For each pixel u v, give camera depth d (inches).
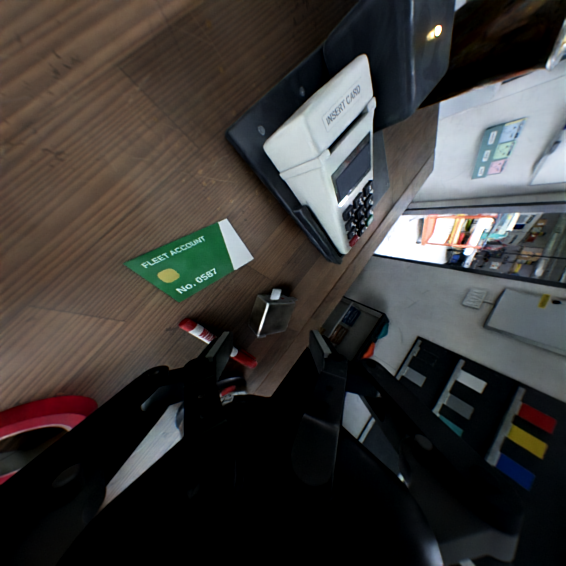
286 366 11.55
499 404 40.35
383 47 4.31
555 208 58.11
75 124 3.13
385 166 9.62
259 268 7.04
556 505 30.83
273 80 4.88
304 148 4.14
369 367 3.41
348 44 4.58
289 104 5.06
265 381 10.54
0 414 3.79
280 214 6.72
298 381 58.99
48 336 3.90
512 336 44.76
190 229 4.93
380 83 4.93
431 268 67.71
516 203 64.04
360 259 12.77
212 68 4.00
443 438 2.05
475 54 5.67
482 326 50.05
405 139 10.61
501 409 39.81
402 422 2.42
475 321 51.52
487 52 5.51
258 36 4.32
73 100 3.03
